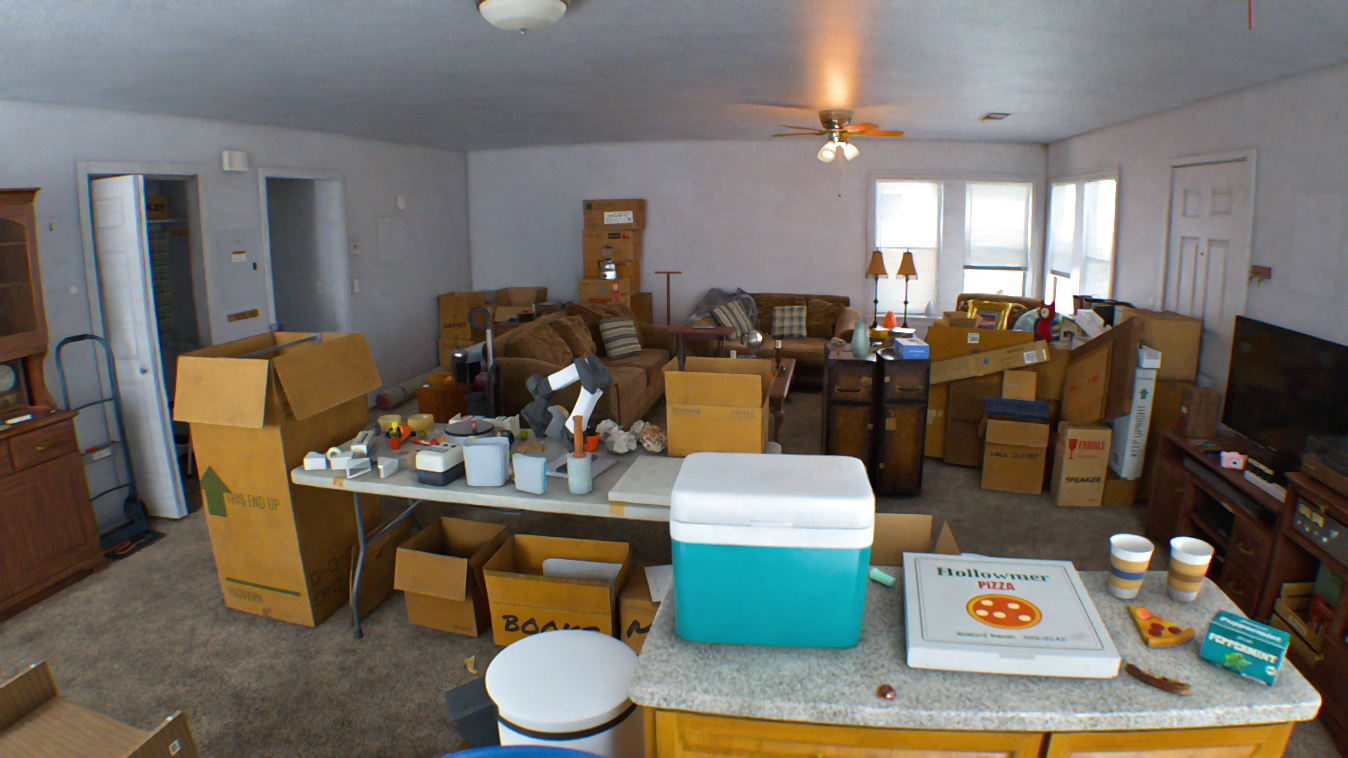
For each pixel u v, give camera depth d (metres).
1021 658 1.072
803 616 1.205
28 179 2.965
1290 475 2.225
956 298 7.198
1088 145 5.613
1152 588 1.320
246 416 2.533
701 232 7.591
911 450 4.094
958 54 3.165
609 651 1.568
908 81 3.921
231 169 4.401
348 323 5.912
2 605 2.503
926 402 4.029
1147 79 3.305
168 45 2.432
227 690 2.312
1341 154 2.455
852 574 1.174
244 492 2.707
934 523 3.806
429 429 3.119
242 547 2.774
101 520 3.482
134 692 2.223
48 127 3.045
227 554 2.805
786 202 7.356
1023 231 6.936
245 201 4.624
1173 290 4.161
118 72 2.707
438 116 5.115
